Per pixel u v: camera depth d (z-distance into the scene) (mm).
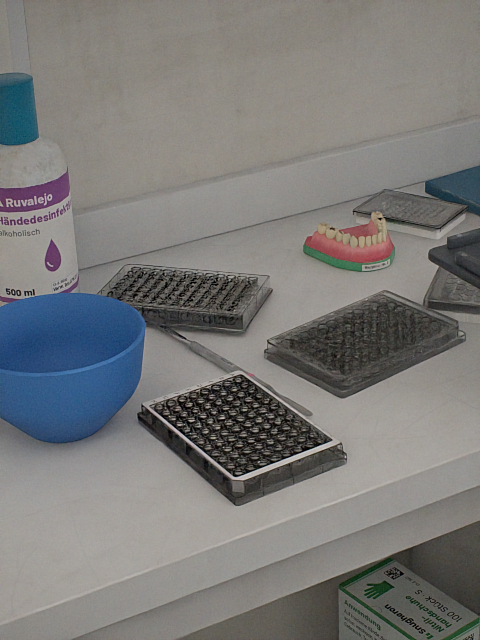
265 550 842
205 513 850
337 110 1266
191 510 853
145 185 1196
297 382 991
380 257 1156
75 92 1130
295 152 1260
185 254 1199
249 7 1180
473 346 1029
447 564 1474
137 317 938
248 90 1211
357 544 924
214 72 1187
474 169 1321
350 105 1271
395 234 1220
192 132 1199
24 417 892
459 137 1329
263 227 1246
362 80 1267
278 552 848
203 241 1223
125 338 959
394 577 1386
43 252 1056
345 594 1375
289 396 974
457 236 966
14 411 892
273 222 1255
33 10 1086
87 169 1162
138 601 807
